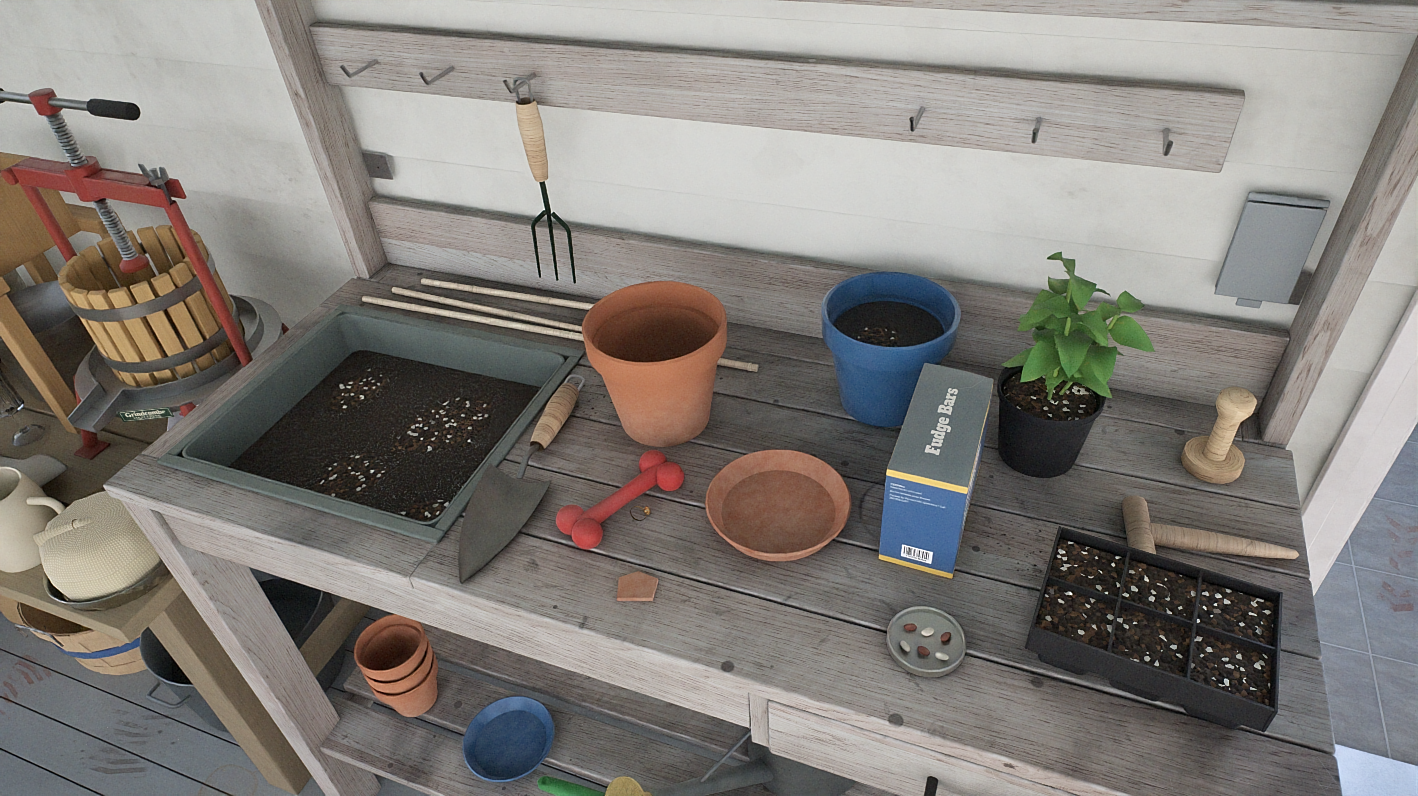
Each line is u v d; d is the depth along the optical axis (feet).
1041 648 2.594
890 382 3.313
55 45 4.752
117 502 4.140
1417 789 5.063
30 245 4.750
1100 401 3.138
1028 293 3.523
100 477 4.750
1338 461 3.485
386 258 4.699
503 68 3.707
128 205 5.414
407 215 4.441
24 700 6.103
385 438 3.946
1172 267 3.333
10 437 5.053
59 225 4.486
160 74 4.633
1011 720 2.552
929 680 2.664
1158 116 2.911
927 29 3.130
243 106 4.544
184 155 4.948
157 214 5.361
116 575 3.988
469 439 3.914
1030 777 2.477
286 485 3.448
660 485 3.273
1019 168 3.307
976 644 2.748
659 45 3.521
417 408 4.086
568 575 3.051
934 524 2.818
